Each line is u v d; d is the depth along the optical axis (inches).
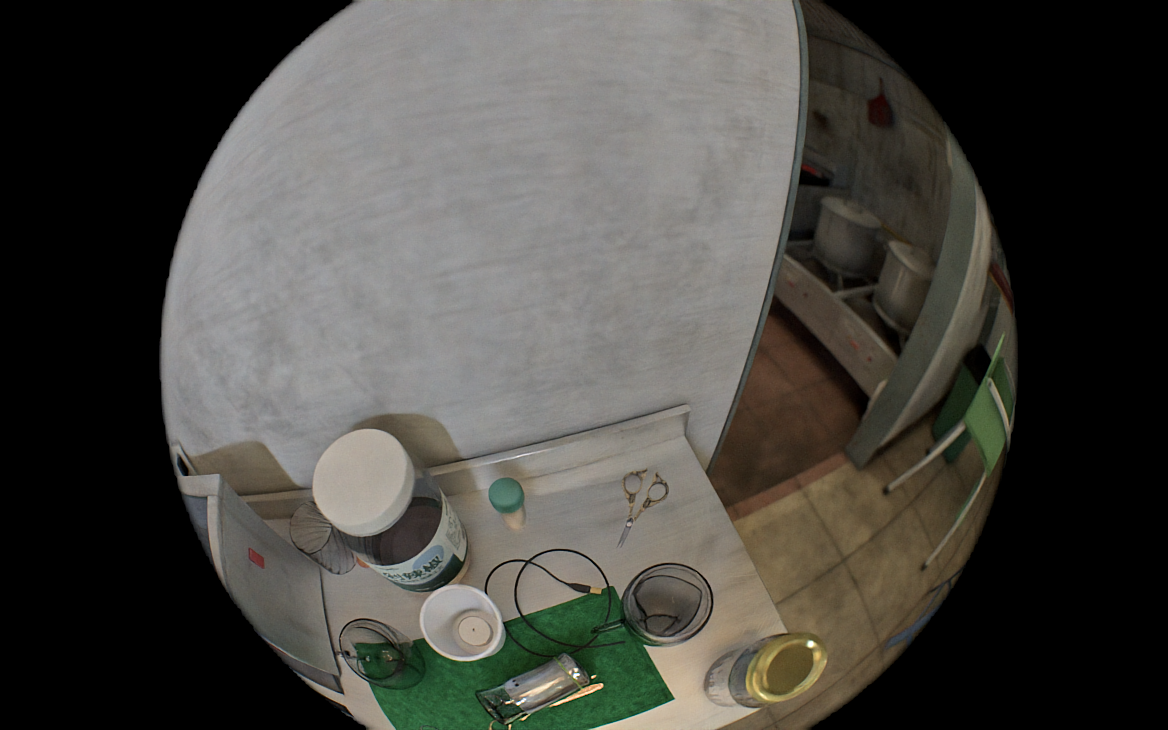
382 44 7.03
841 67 53.11
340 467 12.74
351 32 6.00
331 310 12.34
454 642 13.81
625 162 12.36
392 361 14.69
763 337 78.41
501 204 12.14
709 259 16.17
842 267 63.53
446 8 6.91
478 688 12.57
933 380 43.30
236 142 6.16
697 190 13.80
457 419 17.88
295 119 7.37
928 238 52.61
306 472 17.06
